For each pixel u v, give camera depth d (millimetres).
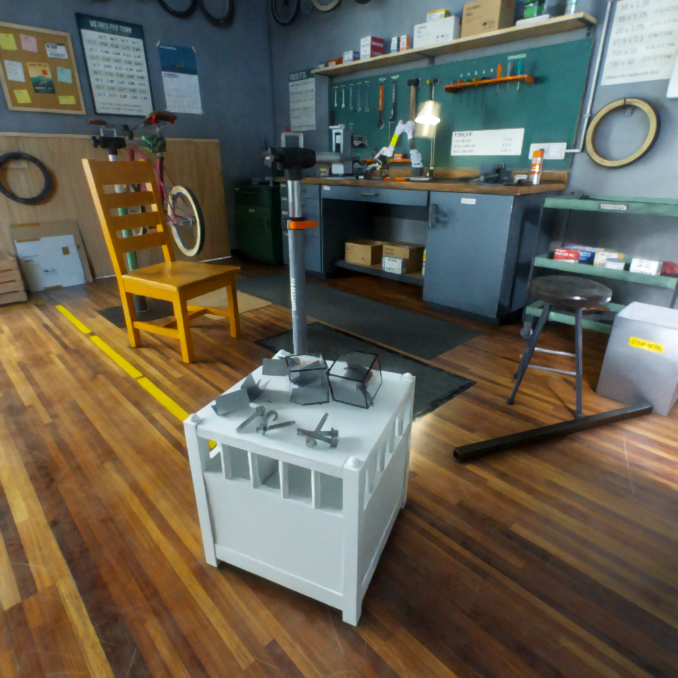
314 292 3673
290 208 1608
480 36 2879
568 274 3107
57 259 3795
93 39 3605
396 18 3537
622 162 2612
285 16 4411
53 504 1414
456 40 3000
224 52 4371
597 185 2830
